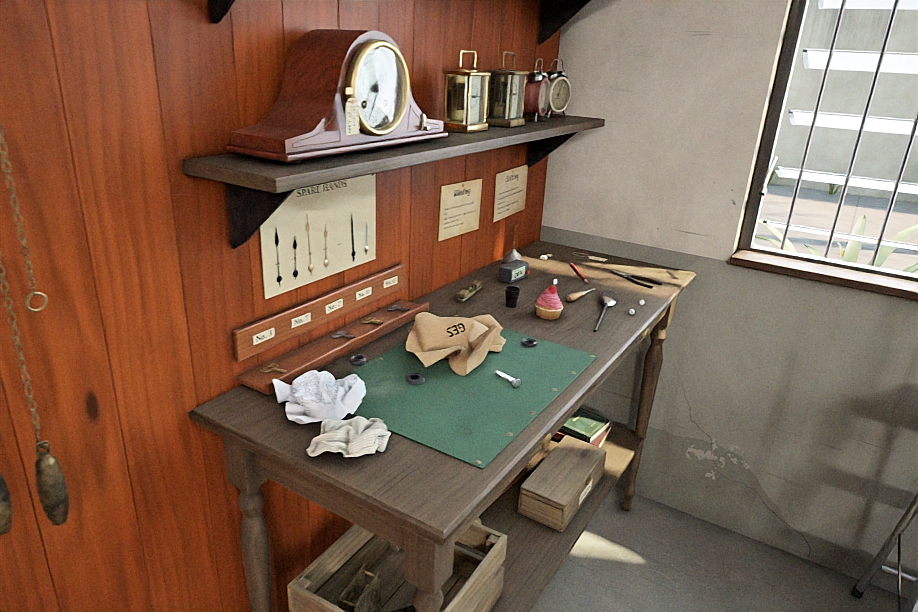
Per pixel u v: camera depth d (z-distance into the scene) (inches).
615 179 78.59
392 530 38.24
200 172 37.78
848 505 75.29
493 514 67.42
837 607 73.12
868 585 76.43
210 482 46.70
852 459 73.52
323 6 44.84
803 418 75.08
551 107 71.67
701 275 76.47
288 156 37.11
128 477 40.63
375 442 38.04
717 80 69.34
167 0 35.36
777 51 66.26
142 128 35.91
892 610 73.08
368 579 57.89
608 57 74.72
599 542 81.08
